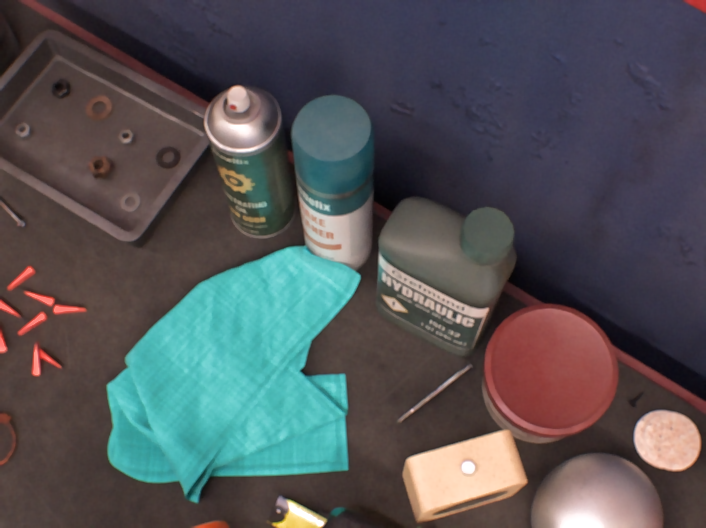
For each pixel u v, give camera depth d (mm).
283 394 811
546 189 790
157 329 826
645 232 751
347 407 816
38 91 940
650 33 556
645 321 883
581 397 750
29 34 973
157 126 924
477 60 692
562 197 785
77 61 942
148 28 1006
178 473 771
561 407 746
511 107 718
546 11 598
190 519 778
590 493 735
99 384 823
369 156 687
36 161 907
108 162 895
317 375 827
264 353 832
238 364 821
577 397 750
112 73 918
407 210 709
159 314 850
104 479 790
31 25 978
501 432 720
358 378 829
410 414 812
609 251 813
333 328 847
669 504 787
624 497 732
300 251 842
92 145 915
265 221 847
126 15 1012
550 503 746
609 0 554
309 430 802
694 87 572
